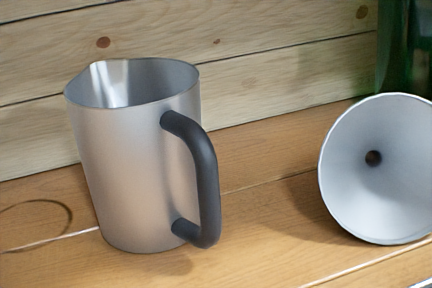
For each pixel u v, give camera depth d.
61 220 0.427
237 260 0.371
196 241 0.350
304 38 0.538
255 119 0.554
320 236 0.386
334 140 0.381
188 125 0.318
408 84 0.610
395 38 0.576
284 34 0.528
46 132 0.483
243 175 0.467
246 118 0.550
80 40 0.462
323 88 0.568
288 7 0.518
